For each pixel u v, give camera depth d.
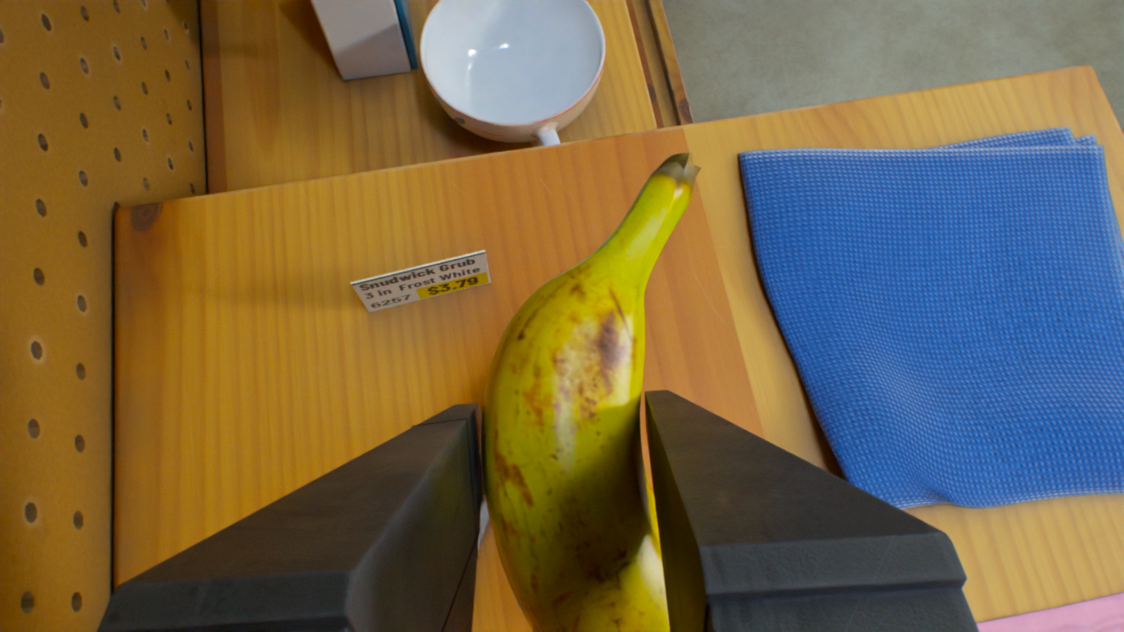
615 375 0.160
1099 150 0.333
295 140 0.448
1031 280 0.315
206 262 0.316
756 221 0.323
